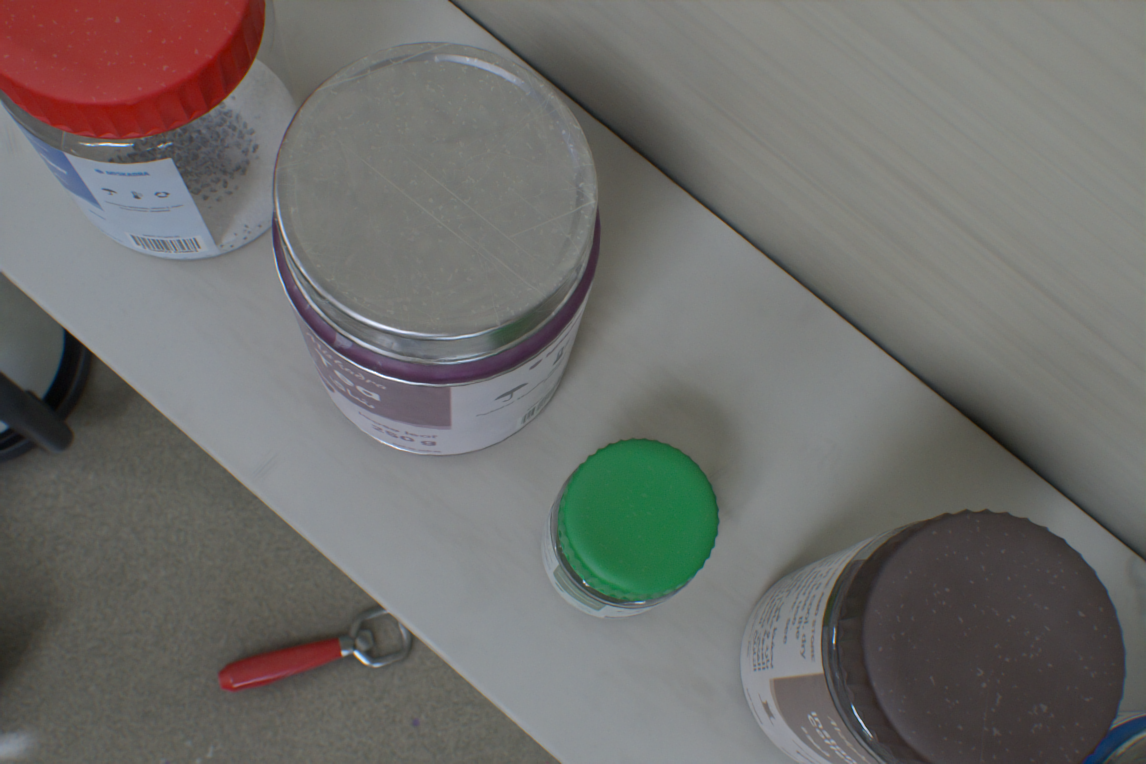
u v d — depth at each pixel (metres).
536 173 0.333
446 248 0.325
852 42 0.348
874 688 0.304
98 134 0.357
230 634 0.901
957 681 0.306
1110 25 0.281
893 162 0.379
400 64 0.338
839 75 0.364
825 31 0.353
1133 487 0.431
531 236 0.328
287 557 0.920
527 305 0.321
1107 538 0.462
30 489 0.915
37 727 0.871
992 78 0.321
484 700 0.906
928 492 0.460
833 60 0.361
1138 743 0.331
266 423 0.442
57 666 0.884
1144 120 0.296
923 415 0.468
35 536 0.906
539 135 0.336
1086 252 0.350
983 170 0.353
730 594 0.442
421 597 0.431
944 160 0.361
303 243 0.320
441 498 0.441
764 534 0.449
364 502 0.438
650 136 0.474
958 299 0.414
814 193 0.425
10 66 0.341
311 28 0.486
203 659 0.895
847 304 0.471
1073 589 0.315
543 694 0.426
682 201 0.482
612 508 0.371
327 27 0.487
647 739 0.426
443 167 0.331
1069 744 0.304
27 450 0.918
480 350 0.333
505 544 0.439
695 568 0.368
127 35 0.347
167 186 0.389
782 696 0.379
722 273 0.475
